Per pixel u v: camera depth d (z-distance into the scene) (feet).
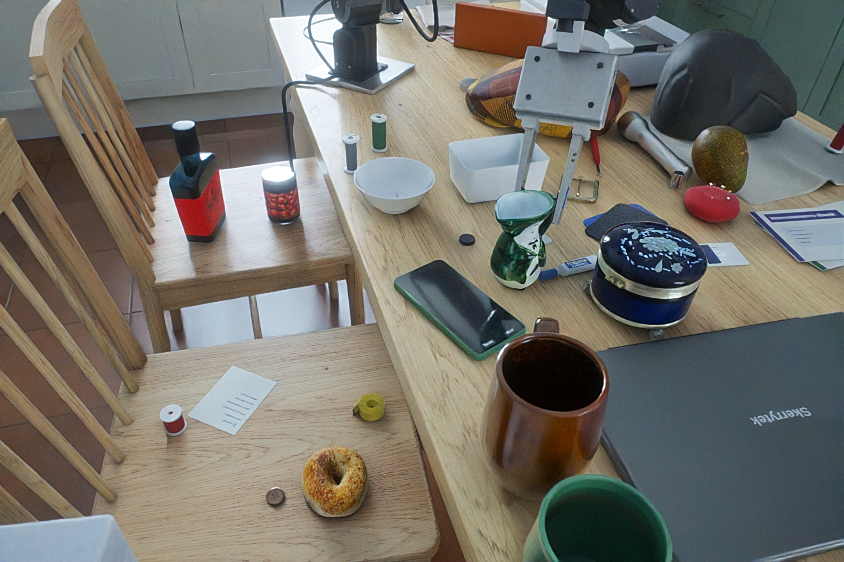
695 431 1.740
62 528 0.918
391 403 3.094
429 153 3.103
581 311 2.212
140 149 4.461
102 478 2.587
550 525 1.464
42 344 5.390
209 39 8.037
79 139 3.135
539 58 2.192
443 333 2.110
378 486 2.733
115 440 2.888
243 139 8.442
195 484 2.721
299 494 2.695
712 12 8.915
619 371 1.909
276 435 2.930
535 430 1.398
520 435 1.428
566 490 1.356
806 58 7.776
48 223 2.627
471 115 3.458
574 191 2.850
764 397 1.842
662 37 3.713
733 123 3.139
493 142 2.879
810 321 2.106
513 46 4.123
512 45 4.122
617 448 1.690
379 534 2.562
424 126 3.337
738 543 1.487
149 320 3.920
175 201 3.852
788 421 1.775
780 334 2.053
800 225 2.649
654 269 1.965
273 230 4.226
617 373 1.903
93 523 0.925
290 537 2.543
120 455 2.784
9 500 1.930
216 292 3.965
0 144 2.320
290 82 3.723
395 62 3.982
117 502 2.646
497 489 1.655
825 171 3.044
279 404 3.073
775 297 2.297
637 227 2.122
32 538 0.905
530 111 2.215
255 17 8.039
